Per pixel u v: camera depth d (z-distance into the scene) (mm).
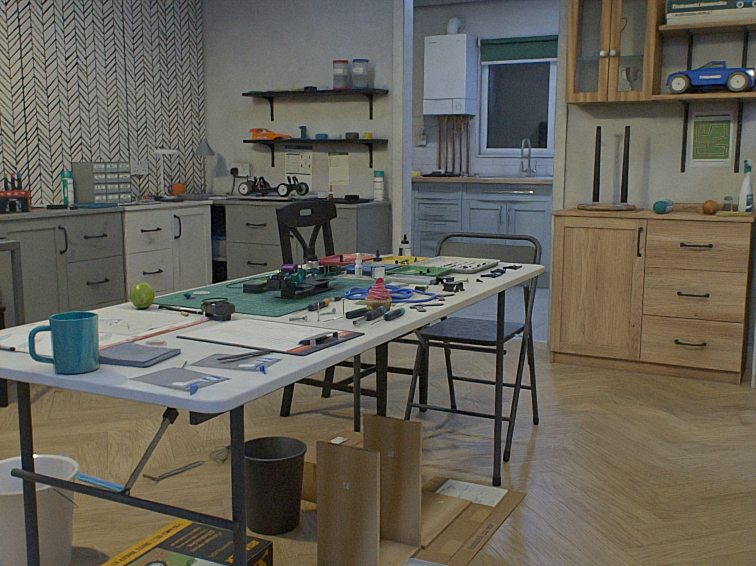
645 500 2741
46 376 1439
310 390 3990
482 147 7705
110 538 2461
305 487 2719
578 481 2895
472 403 3791
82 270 4389
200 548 2097
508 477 2928
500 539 2459
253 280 2478
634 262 4233
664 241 4154
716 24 4053
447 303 2124
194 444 3250
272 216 5149
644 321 4251
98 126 4976
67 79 4749
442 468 3008
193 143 5745
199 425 3476
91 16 4872
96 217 4449
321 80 5368
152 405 3749
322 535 2190
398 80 5111
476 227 7175
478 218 7155
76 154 4844
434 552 2364
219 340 1683
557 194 4762
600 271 4325
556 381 4162
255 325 1830
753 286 4374
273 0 5449
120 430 3413
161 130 5456
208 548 2097
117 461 3071
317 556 2207
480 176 7606
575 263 4379
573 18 4352
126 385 1369
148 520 2580
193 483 2868
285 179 5593
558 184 4751
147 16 5272
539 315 5858
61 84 4714
